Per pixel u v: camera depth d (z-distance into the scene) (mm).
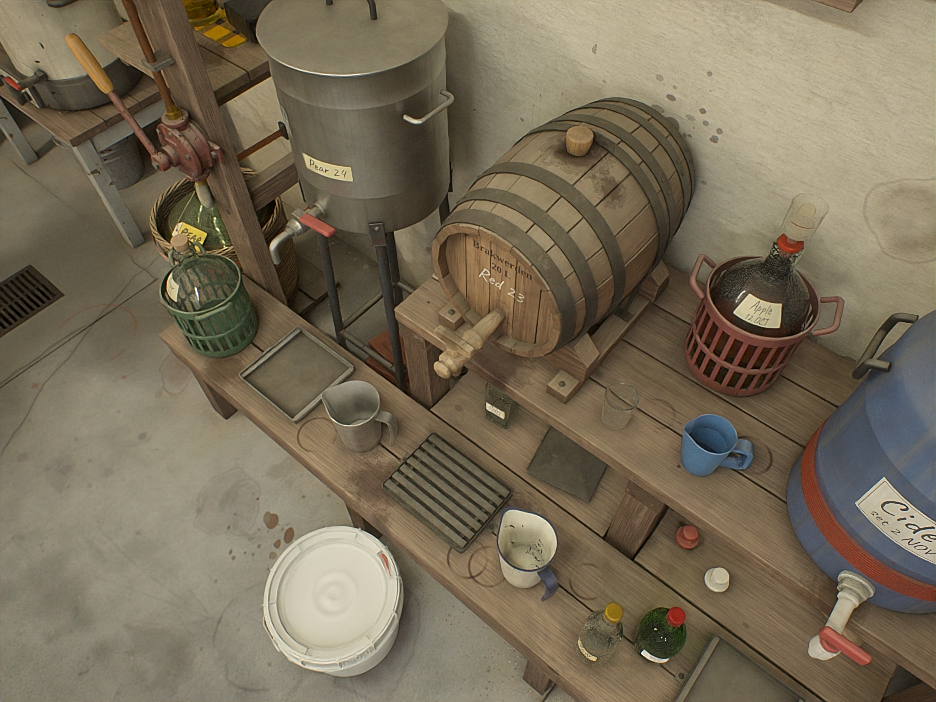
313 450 1596
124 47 1687
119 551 1871
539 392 1304
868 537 962
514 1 1354
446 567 1433
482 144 1690
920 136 1030
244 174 2153
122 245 2548
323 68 1158
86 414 2125
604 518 1492
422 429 1625
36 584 1821
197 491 1971
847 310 1308
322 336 1789
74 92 2138
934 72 966
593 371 1330
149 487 1980
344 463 1575
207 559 1855
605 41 1278
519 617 1373
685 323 1396
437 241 1165
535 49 1395
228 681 1678
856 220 1181
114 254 2517
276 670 1691
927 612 1043
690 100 1241
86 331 2314
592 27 1277
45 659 1713
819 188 1188
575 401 1291
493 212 1066
